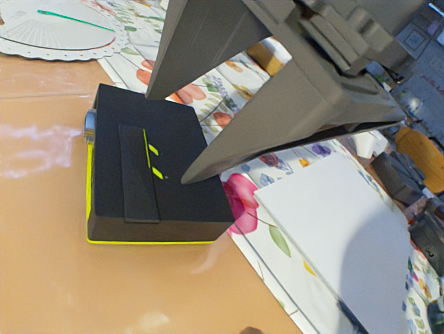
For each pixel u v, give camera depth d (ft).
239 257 0.518
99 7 1.031
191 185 0.455
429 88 20.953
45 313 0.277
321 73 0.207
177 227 0.403
